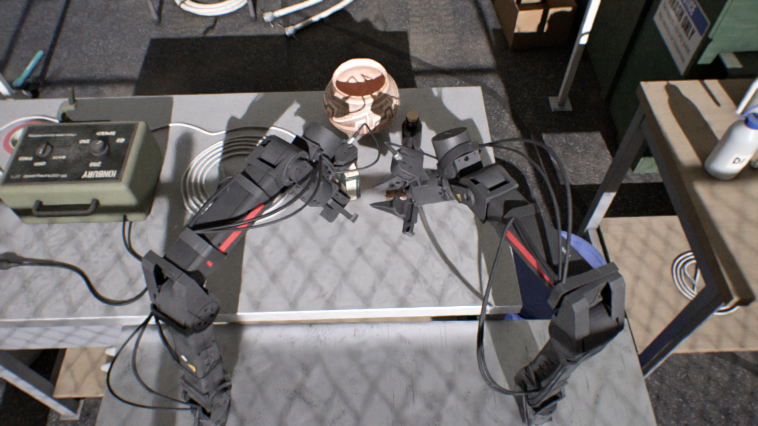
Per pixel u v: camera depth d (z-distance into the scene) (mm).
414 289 1177
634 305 1790
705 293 1270
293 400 1104
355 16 2958
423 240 1246
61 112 1284
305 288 1182
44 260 1231
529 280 1624
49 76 2721
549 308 1572
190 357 889
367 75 1449
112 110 1498
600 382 1115
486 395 1104
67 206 1217
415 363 1144
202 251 770
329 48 2810
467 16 2944
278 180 847
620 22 2277
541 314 1562
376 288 1179
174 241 1255
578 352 759
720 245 1227
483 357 792
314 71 2712
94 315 1153
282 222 1280
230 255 1231
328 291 1177
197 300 777
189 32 2902
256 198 816
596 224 1968
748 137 1225
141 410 1097
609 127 2470
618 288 738
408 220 979
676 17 1858
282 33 2885
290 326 1195
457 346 1163
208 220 799
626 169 1726
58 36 2900
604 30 2436
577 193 2263
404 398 1103
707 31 1689
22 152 1228
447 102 1497
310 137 918
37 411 1793
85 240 1260
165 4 3046
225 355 1159
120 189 1176
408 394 1107
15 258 1235
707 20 1686
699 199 1300
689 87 1516
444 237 1250
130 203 1214
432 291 1173
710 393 1794
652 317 1765
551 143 2421
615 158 1726
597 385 1112
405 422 1077
